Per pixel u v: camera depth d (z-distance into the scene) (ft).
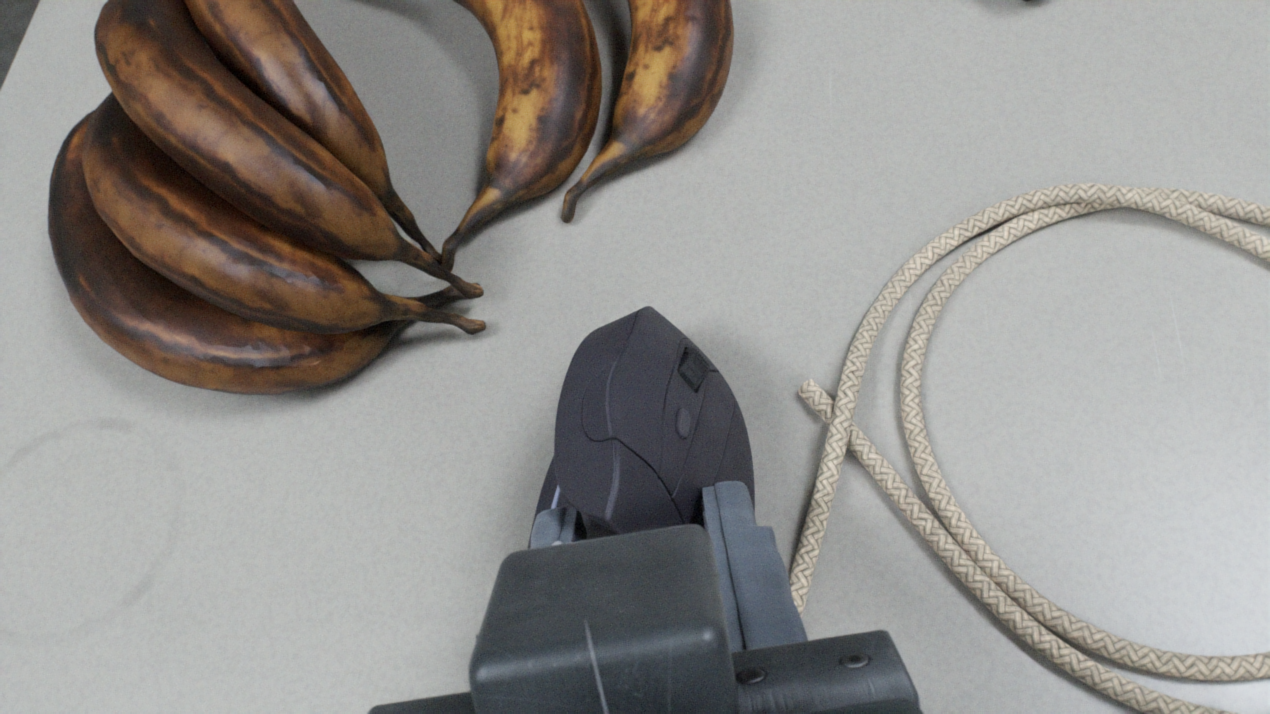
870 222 1.185
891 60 1.289
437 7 1.433
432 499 1.098
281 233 1.049
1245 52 1.227
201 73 1.030
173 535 1.117
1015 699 0.936
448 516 1.086
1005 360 1.087
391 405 1.156
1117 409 1.047
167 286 1.145
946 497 1.007
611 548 0.517
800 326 1.136
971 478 1.034
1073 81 1.240
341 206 1.026
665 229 1.217
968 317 1.115
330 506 1.109
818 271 1.165
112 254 1.172
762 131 1.264
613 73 1.337
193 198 1.061
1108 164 1.181
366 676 1.020
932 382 1.086
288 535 1.100
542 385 1.143
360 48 1.416
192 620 1.070
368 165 1.116
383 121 1.350
